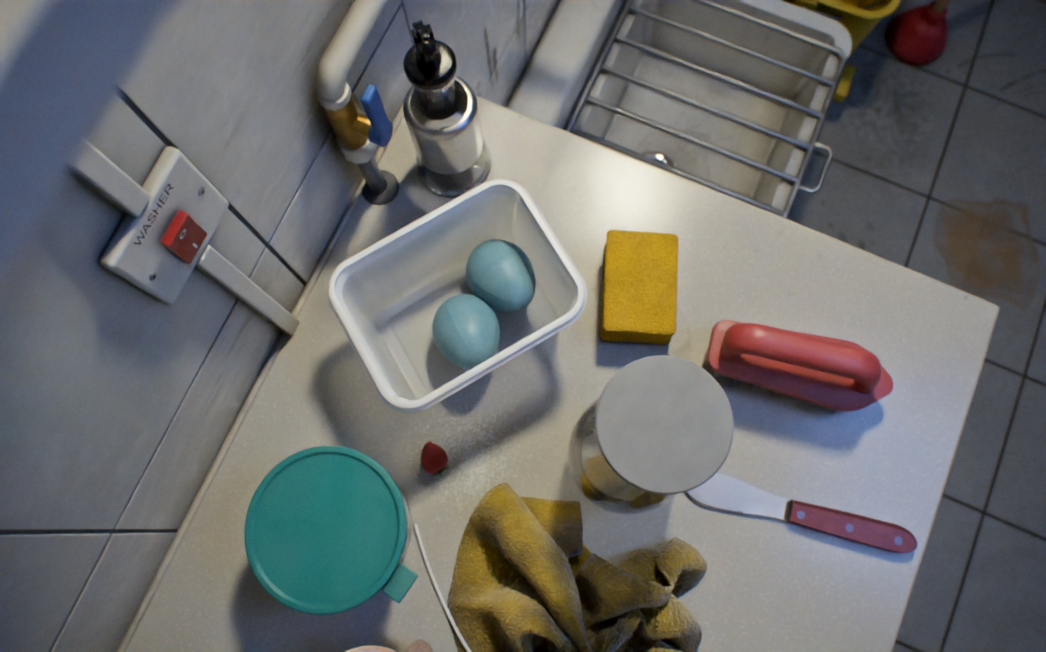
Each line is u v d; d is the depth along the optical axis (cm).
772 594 66.2
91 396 49.1
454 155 68.4
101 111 9.2
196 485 68.9
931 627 146.8
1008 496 152.1
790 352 62.8
